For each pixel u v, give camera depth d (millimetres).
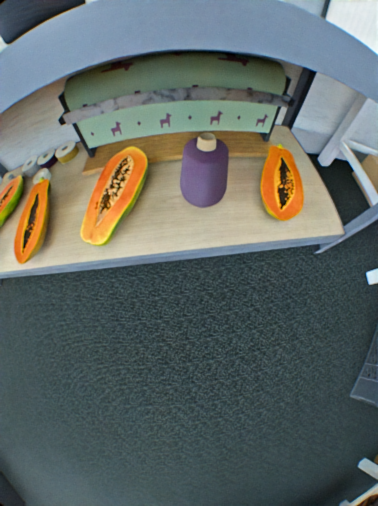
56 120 408
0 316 425
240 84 277
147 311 469
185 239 387
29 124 367
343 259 527
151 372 415
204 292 489
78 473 235
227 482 270
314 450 295
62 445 283
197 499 231
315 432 327
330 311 469
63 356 410
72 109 264
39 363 391
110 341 438
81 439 310
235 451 325
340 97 388
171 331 454
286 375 410
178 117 355
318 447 298
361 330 442
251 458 311
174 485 264
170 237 388
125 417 362
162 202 417
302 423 348
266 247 403
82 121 303
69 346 423
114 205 349
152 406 380
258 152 461
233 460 311
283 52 52
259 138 486
